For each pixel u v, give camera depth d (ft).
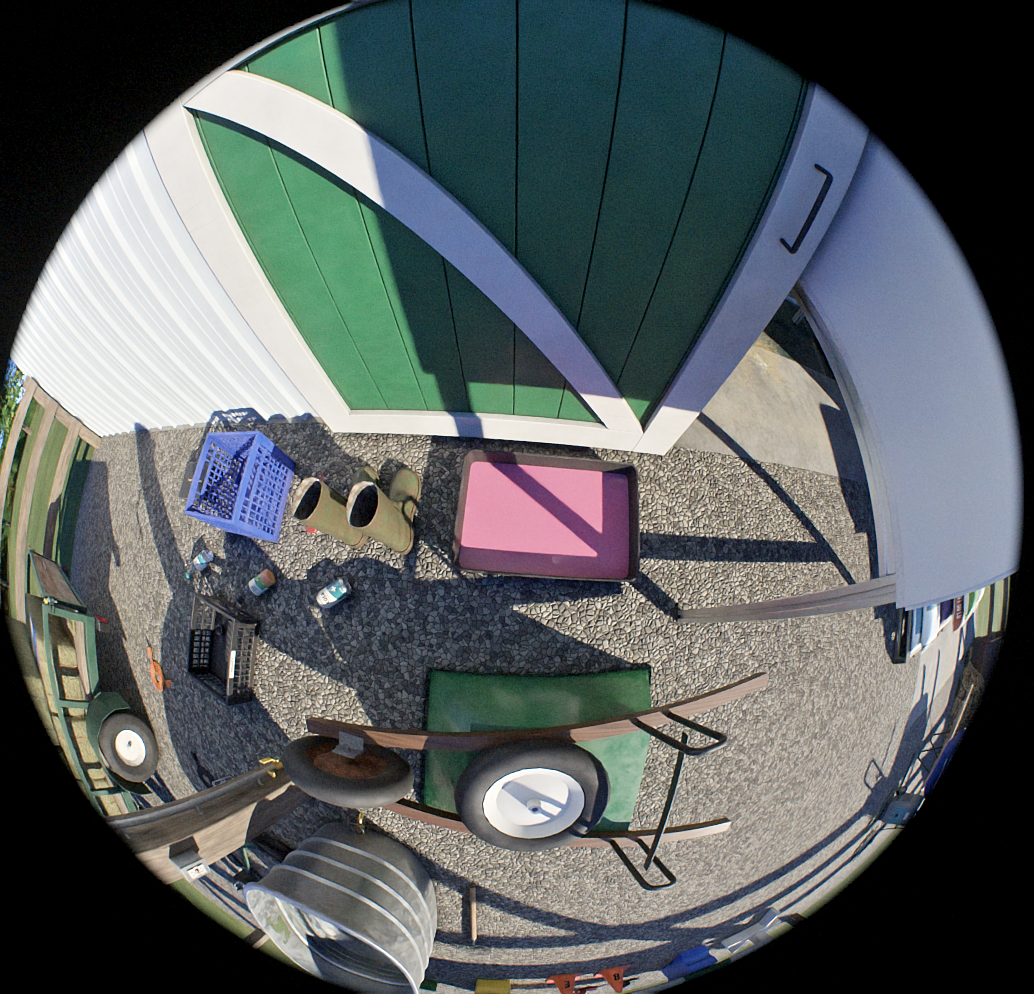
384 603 3.502
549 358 2.615
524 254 1.758
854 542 3.578
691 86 0.423
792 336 4.996
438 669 3.284
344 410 3.543
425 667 3.288
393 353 2.747
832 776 2.173
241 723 2.869
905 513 0.731
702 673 3.184
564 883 2.194
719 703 2.248
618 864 2.279
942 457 0.467
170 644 3.114
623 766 2.224
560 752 2.015
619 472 3.838
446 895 2.086
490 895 2.114
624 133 0.857
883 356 0.789
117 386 2.780
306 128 0.684
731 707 3.000
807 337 5.057
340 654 3.302
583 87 0.625
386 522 2.815
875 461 0.990
